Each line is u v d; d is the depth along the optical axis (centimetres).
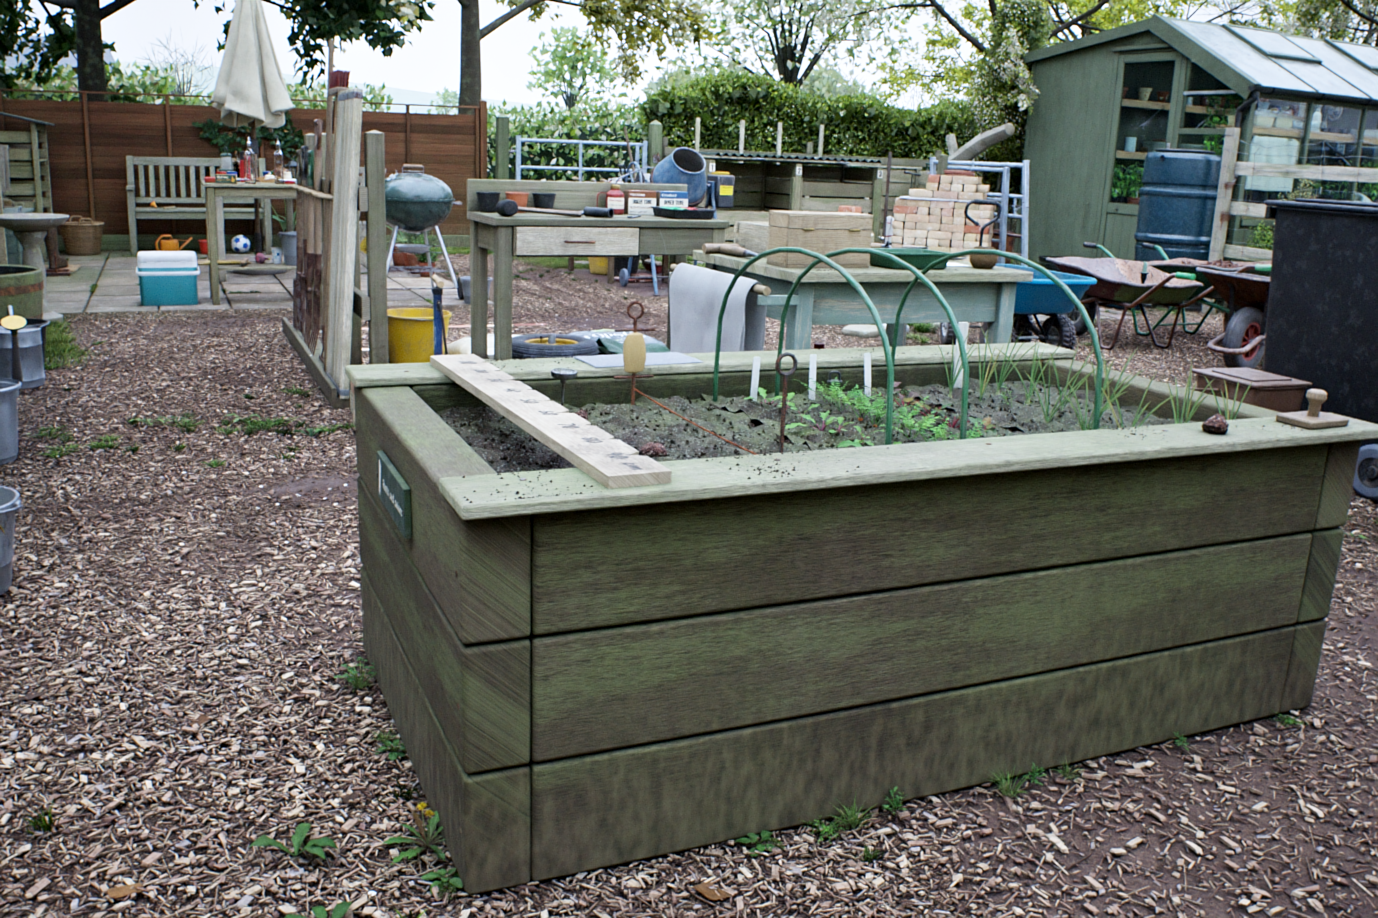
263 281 918.0
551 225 448.8
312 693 233.3
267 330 678.4
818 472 173.4
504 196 482.5
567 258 1186.8
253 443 424.4
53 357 578.5
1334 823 200.0
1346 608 304.3
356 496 365.3
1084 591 206.4
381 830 187.0
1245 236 984.7
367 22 1376.5
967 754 204.6
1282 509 223.2
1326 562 232.9
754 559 176.3
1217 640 225.9
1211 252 948.3
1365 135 1032.8
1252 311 653.6
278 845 178.3
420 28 1408.3
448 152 1247.3
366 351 620.8
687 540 170.8
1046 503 197.5
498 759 167.1
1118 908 173.7
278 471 387.9
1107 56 1093.2
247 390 512.1
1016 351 297.4
